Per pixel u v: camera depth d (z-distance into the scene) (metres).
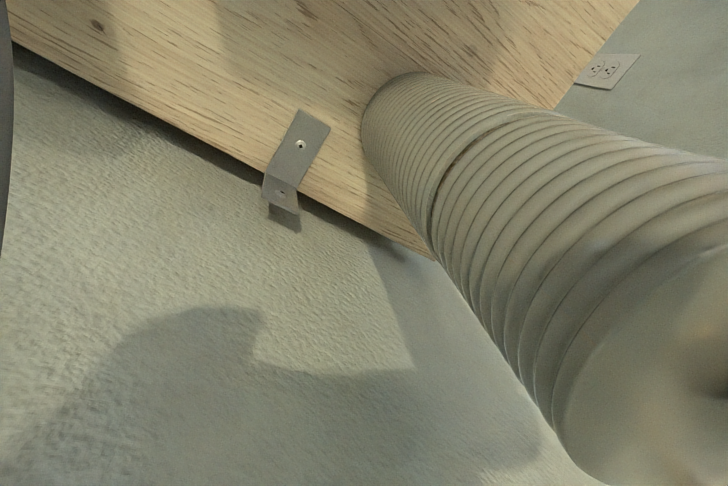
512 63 0.262
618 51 0.783
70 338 0.111
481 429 0.190
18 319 0.108
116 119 0.248
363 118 0.259
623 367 0.070
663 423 0.079
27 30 0.215
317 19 0.232
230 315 0.156
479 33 0.250
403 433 0.157
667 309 0.065
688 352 0.071
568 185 0.090
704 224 0.066
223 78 0.239
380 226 0.302
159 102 0.239
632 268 0.068
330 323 0.192
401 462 0.143
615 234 0.074
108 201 0.173
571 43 0.262
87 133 0.212
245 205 0.250
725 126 0.563
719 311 0.067
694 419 0.080
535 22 0.253
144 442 0.099
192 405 0.115
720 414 0.079
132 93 0.234
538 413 0.240
